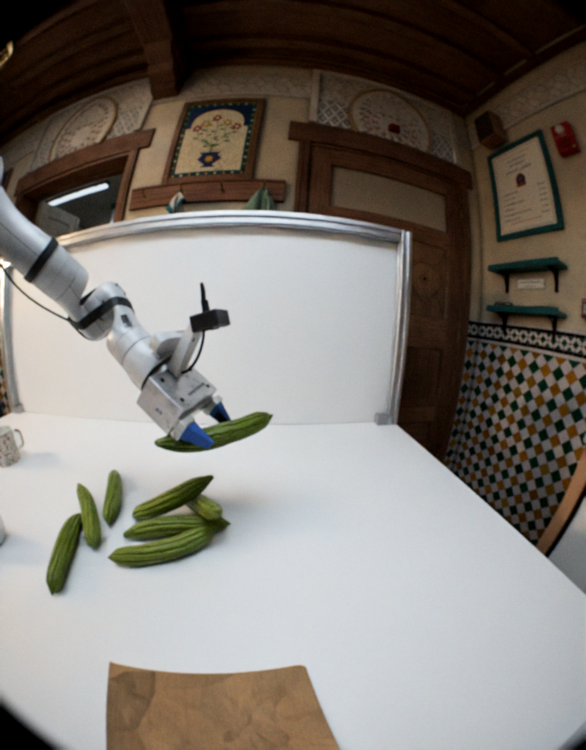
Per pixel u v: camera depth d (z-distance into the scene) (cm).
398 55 69.1
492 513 40.7
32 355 61.2
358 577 30.1
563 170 57.7
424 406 152.7
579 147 41.0
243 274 72.9
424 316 138.7
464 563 30.0
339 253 76.4
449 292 138.0
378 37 55.7
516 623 16.3
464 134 111.0
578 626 10.0
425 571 30.0
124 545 28.8
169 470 53.0
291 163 105.3
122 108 68.3
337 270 77.7
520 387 114.9
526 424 109.1
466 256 132.8
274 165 104.1
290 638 20.1
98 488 40.1
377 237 75.7
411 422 153.5
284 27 50.8
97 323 30.8
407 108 101.0
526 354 110.4
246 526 39.8
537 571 23.5
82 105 54.8
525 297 107.4
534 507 93.8
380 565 32.2
